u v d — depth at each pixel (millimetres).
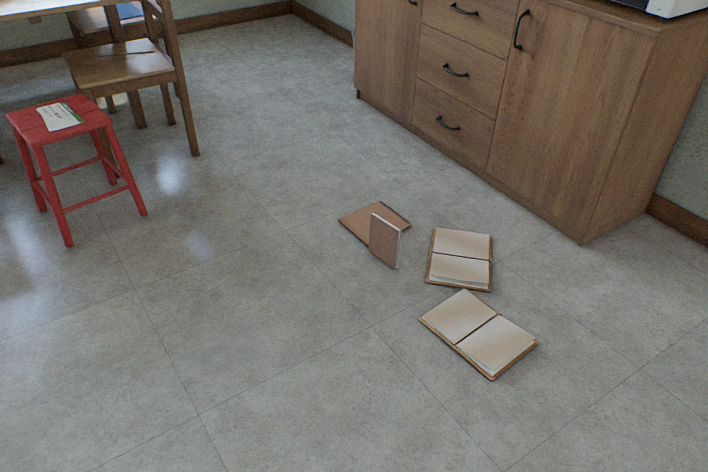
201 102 3057
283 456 1448
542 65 1963
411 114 2717
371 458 1448
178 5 3783
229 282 1953
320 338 1761
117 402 1567
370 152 2666
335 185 2440
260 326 1796
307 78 3331
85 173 2483
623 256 2096
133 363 1673
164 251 2077
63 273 1975
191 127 2510
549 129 2037
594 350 1740
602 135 1858
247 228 2192
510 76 2104
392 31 2613
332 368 1670
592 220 2057
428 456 1455
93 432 1493
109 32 2710
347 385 1624
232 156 2617
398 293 1923
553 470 1430
